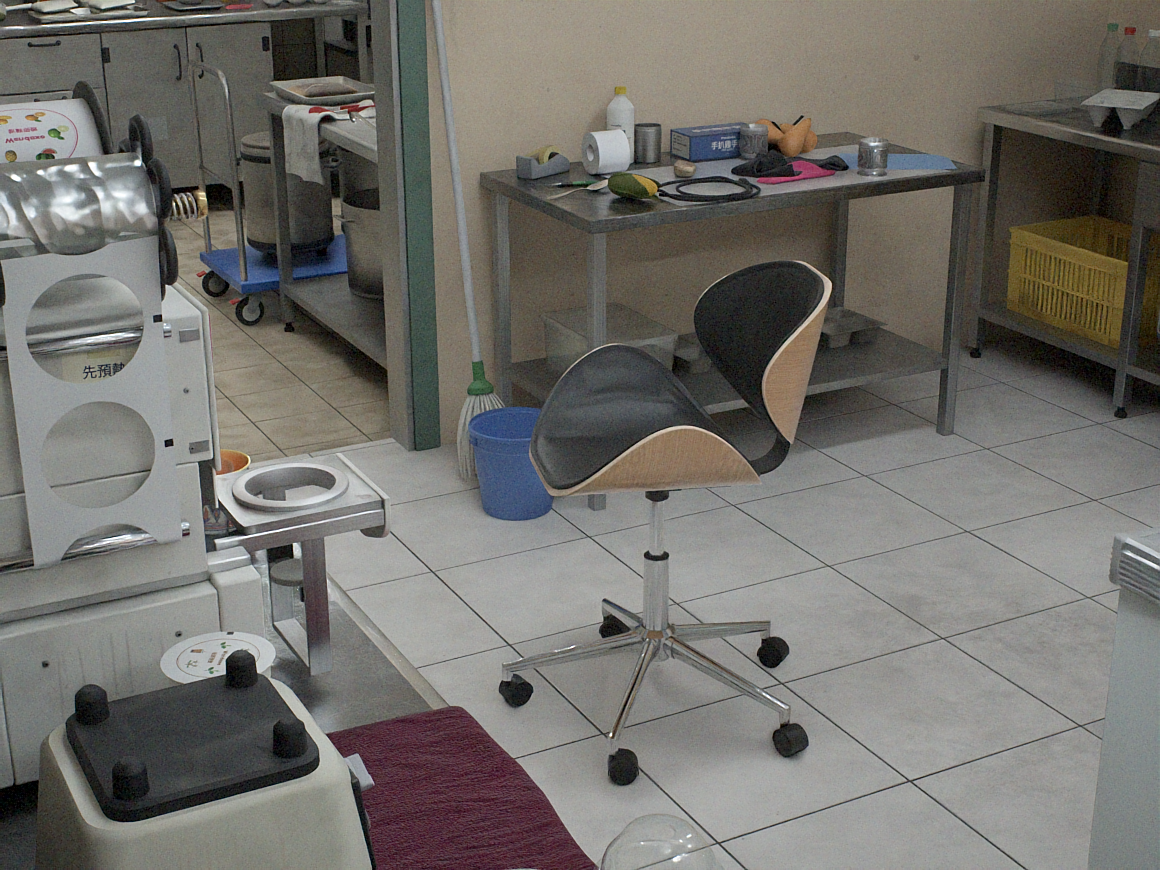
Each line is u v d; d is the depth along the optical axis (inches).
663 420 131.35
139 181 55.77
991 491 174.22
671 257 193.80
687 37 185.90
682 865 113.77
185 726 50.89
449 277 181.31
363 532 69.59
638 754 126.94
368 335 202.70
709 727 130.54
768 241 199.49
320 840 49.45
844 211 199.51
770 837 116.82
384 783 61.63
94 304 59.74
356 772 53.66
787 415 119.72
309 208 230.68
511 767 62.45
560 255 186.87
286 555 70.65
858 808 120.07
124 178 55.59
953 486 175.51
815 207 201.17
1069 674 138.14
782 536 164.09
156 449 58.96
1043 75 211.38
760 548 161.33
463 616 148.31
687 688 136.22
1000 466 180.63
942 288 214.40
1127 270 189.14
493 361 187.04
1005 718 131.64
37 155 60.40
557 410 130.82
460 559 159.35
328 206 233.83
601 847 115.81
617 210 161.73
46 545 58.17
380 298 216.48
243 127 286.07
